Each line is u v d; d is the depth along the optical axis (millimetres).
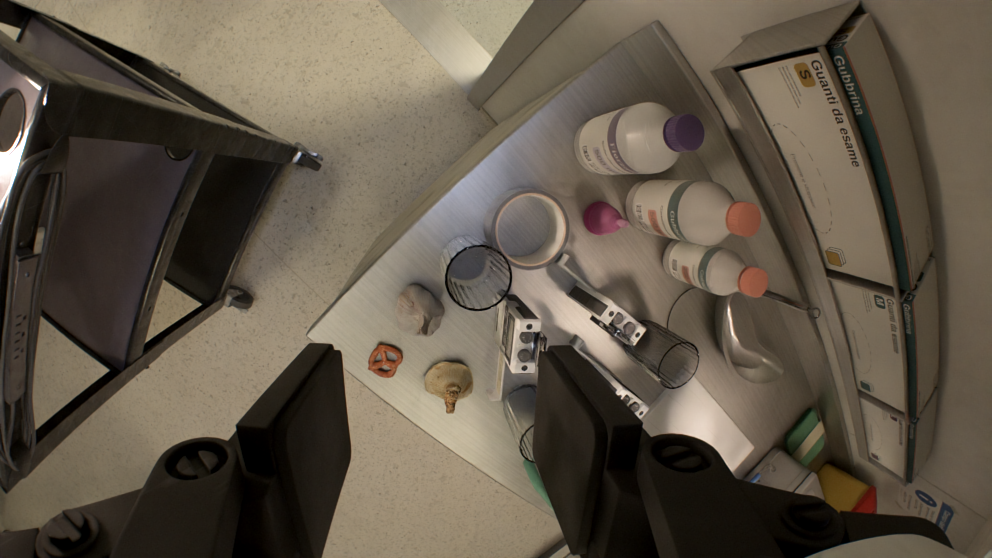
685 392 602
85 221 494
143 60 777
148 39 896
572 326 533
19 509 984
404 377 491
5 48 140
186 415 1236
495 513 1700
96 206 497
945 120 188
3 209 174
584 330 539
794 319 609
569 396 71
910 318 281
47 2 657
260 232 1186
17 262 203
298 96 1118
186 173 537
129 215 524
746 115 304
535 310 514
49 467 1048
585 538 61
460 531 1680
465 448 538
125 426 1162
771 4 260
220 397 1263
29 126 176
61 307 504
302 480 54
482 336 504
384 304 463
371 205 1267
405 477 1536
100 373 1091
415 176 1281
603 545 55
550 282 510
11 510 959
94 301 529
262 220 1180
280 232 1206
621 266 531
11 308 207
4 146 379
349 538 1546
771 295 432
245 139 669
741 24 306
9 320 204
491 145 596
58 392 1030
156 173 525
